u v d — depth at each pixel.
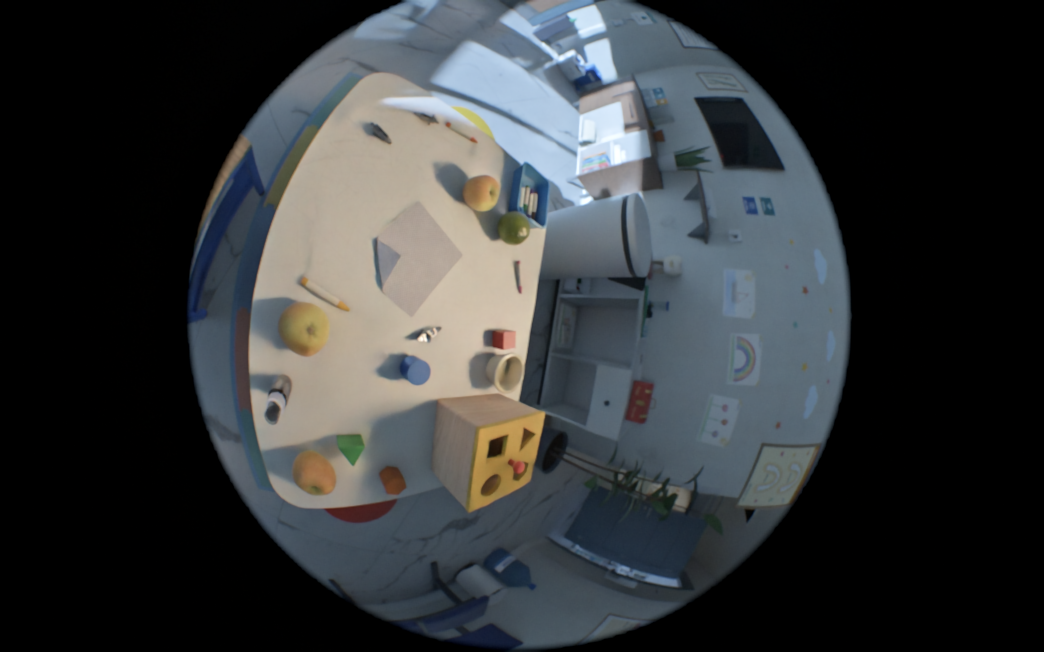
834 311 0.374
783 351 0.686
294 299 0.202
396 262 0.288
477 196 0.343
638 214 0.680
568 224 0.843
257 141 0.222
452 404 0.361
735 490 0.670
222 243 0.240
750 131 0.702
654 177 1.232
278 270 0.180
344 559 0.441
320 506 0.193
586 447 1.425
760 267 0.835
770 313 0.776
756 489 0.557
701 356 1.050
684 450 0.990
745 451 0.721
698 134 1.086
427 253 0.344
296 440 0.192
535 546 1.592
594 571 1.274
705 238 1.043
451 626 0.374
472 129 0.373
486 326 0.455
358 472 0.260
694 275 1.138
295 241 0.193
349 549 0.491
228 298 0.293
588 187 1.551
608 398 1.097
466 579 0.904
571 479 2.175
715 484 0.782
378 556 0.594
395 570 0.636
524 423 0.360
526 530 1.592
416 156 0.302
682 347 1.138
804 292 0.595
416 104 0.275
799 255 0.616
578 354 1.593
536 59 1.196
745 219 0.899
